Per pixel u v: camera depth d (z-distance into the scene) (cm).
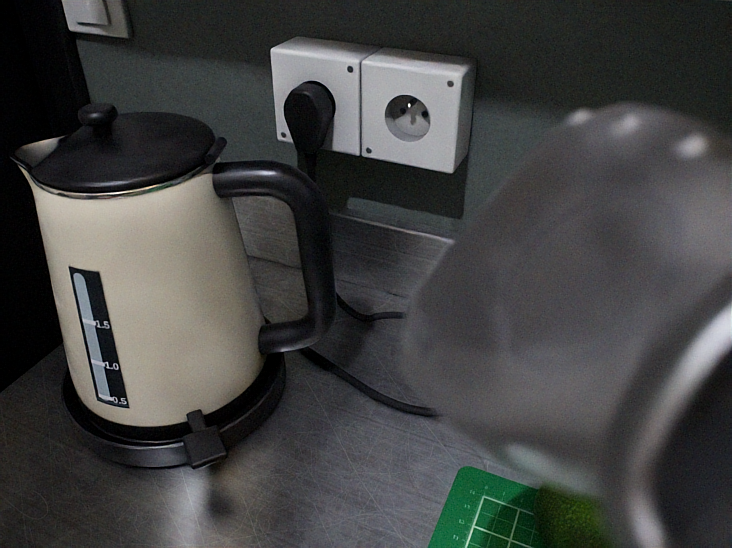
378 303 61.7
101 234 36.9
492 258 13.7
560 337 10.4
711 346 7.3
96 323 40.1
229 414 46.9
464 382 12.2
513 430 10.8
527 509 42.3
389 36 50.5
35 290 78.3
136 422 44.2
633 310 9.6
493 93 49.5
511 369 11.1
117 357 41.2
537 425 10.3
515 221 13.9
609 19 43.2
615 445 8.1
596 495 10.4
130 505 42.7
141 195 36.4
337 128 51.8
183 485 44.1
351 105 50.1
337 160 59.1
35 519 41.7
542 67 46.9
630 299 9.7
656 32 42.5
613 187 11.8
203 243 40.2
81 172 36.1
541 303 11.4
